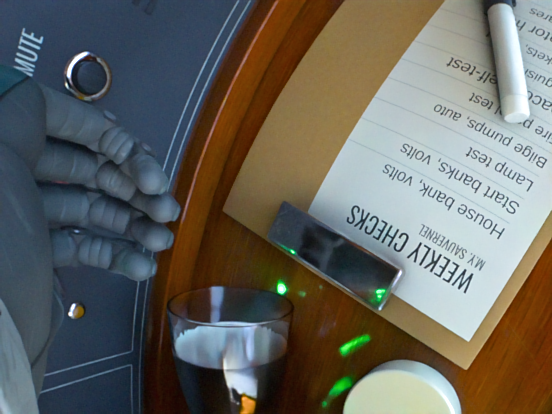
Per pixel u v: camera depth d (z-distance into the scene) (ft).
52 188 0.225
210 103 0.572
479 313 0.629
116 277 0.545
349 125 0.611
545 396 0.656
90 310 0.499
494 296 0.618
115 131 0.245
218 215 0.715
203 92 0.536
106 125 0.232
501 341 0.652
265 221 0.680
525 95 0.503
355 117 0.605
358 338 0.702
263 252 0.708
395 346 0.691
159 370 0.741
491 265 0.610
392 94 0.584
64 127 0.180
